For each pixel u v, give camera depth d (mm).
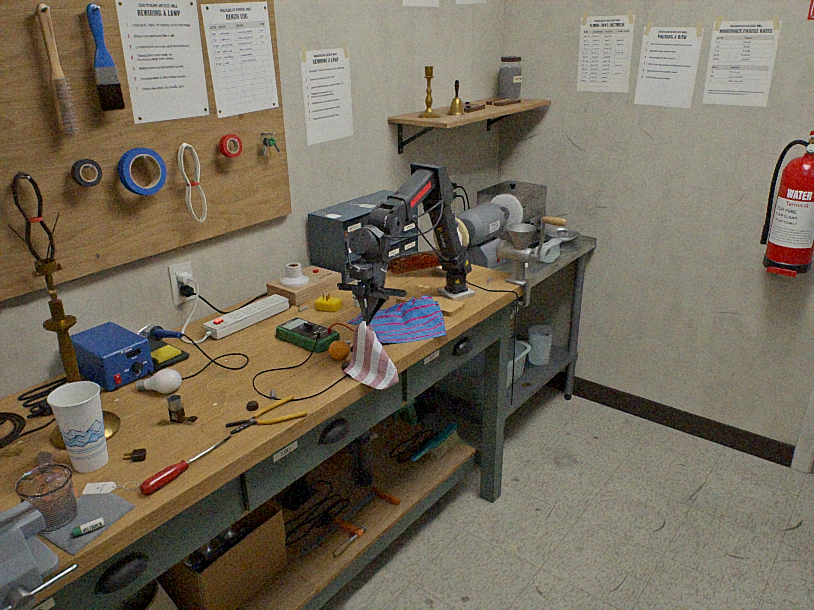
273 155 1966
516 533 2360
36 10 1355
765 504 2480
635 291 2849
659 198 2658
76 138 1504
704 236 2598
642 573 2184
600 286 2943
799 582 2141
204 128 1760
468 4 2595
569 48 2685
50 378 1619
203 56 1708
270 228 2063
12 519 973
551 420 3010
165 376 1511
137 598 1784
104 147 1560
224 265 1956
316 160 2149
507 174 3050
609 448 2811
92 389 1278
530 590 2126
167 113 1665
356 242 1526
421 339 1768
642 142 2628
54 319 1282
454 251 1918
